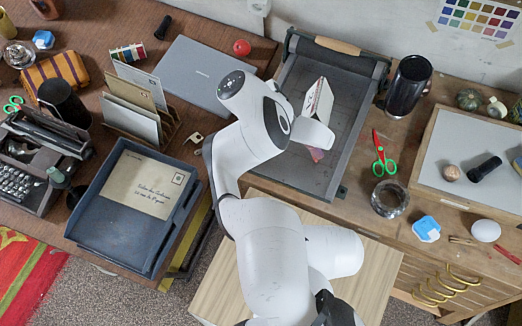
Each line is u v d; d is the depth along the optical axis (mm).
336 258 1036
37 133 1637
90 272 2319
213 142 989
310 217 1468
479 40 1517
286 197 1540
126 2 1994
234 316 1367
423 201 1514
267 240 756
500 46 1504
